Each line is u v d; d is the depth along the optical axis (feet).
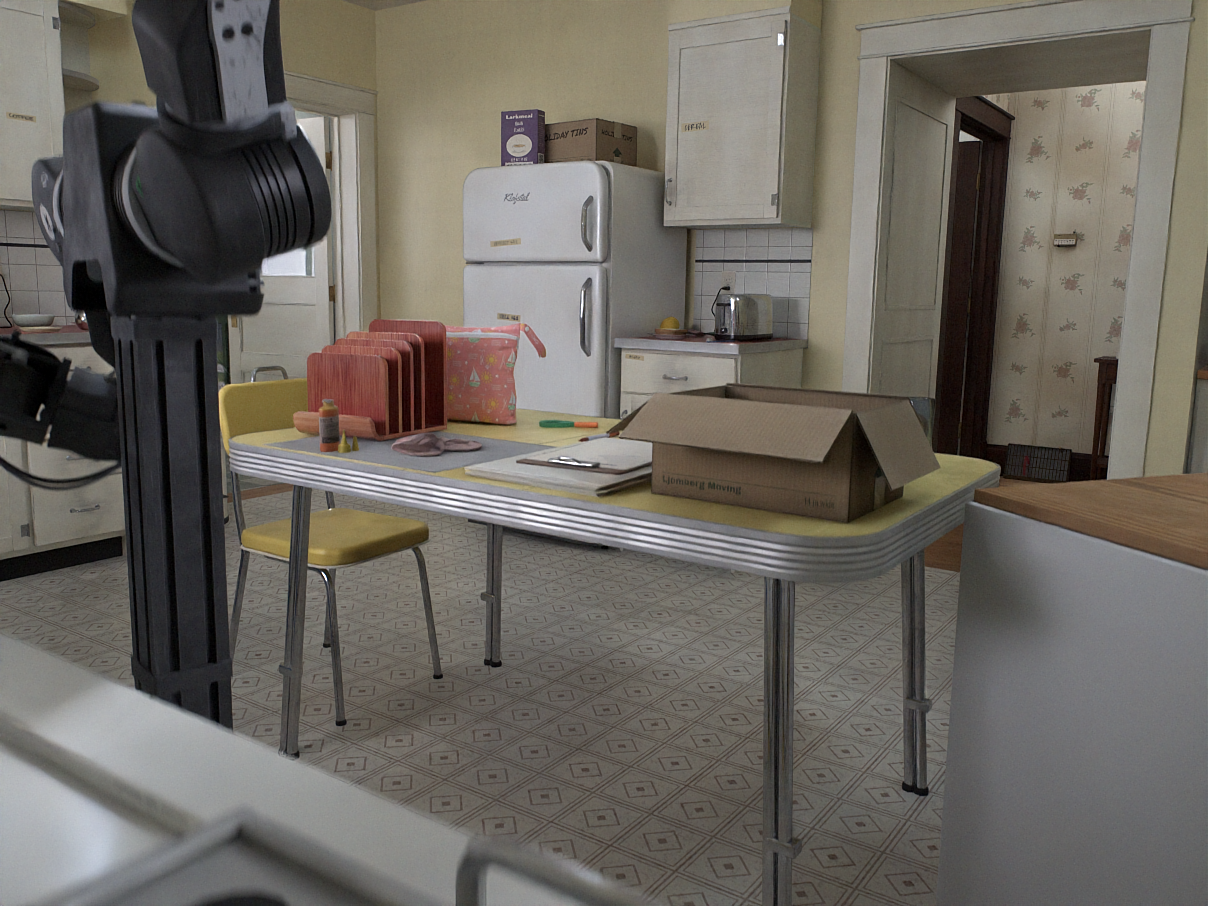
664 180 14.140
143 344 2.512
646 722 8.479
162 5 1.851
